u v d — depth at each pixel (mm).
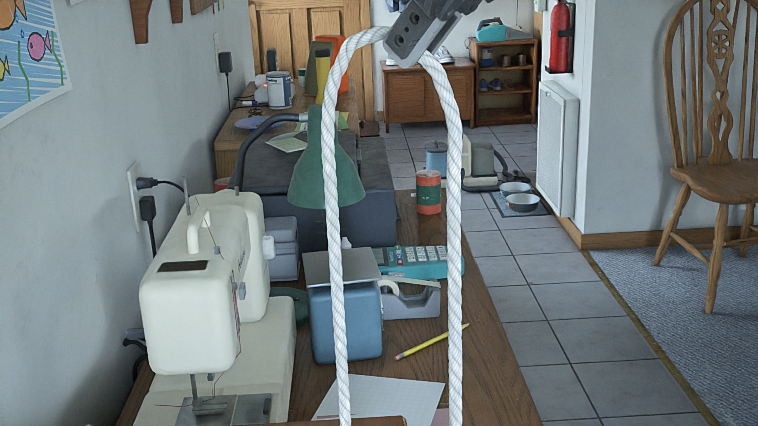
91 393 1128
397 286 1374
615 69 3246
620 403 2390
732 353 2634
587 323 2870
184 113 1860
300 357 1268
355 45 463
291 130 2212
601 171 3392
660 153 3377
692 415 2319
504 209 4027
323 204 1285
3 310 864
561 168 3541
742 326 2803
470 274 1542
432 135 5531
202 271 897
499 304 3041
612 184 3414
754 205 3203
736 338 2726
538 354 2678
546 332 2819
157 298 871
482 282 1505
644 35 3205
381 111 5978
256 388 1031
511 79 5930
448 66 5474
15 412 881
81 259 1116
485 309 1399
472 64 5511
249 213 1142
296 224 1566
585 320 2892
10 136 905
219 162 2166
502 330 1326
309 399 1153
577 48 3425
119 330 1273
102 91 1251
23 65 950
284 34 5774
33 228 956
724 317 2870
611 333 2794
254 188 1575
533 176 4548
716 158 3117
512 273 3304
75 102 1125
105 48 1278
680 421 2293
